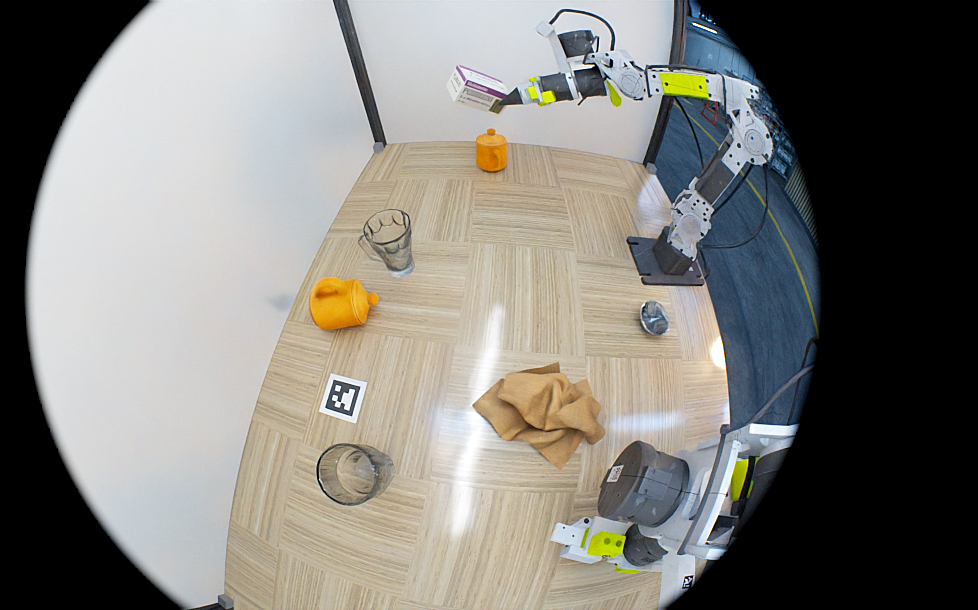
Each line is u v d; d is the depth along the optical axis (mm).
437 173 724
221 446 342
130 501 127
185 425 277
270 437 406
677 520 72
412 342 472
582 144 699
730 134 186
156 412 229
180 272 284
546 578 219
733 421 656
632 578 162
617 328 418
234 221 376
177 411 267
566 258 514
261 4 241
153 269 238
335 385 448
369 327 500
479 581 239
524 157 721
